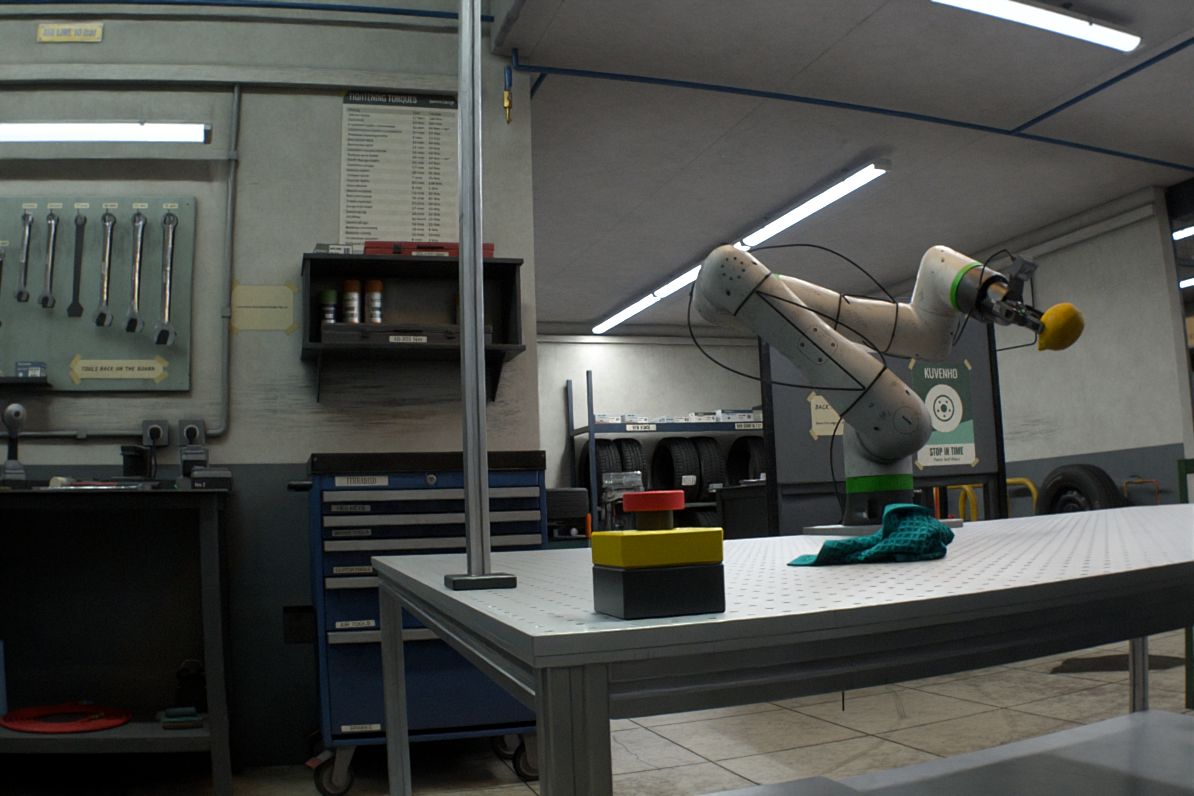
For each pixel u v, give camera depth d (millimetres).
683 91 4025
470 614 746
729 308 1822
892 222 6047
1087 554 881
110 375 3037
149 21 3218
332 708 2686
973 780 1831
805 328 1772
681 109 4217
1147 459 5314
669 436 9154
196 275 3183
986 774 1861
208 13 3289
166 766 2951
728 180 5194
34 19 3083
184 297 3146
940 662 638
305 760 3097
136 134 3046
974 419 4543
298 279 3292
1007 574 749
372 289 3292
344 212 3366
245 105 3298
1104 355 5657
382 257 3150
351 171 3390
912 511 1018
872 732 3268
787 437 4212
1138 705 2213
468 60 990
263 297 3245
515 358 3497
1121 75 3603
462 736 2794
